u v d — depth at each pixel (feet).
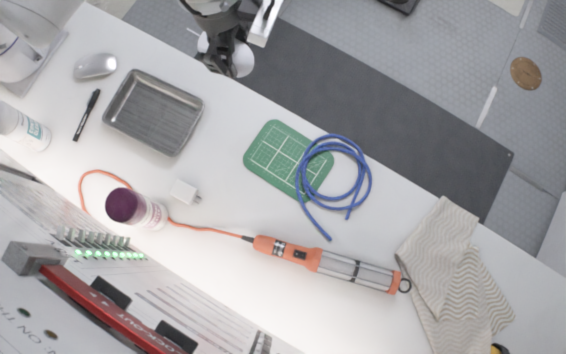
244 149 3.125
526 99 6.230
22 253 0.956
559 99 6.245
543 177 6.007
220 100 3.191
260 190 3.072
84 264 1.423
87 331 0.922
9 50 2.862
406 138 6.075
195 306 1.879
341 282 2.962
